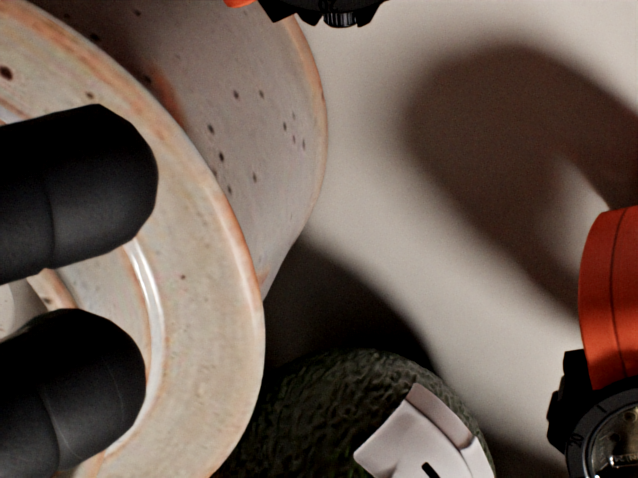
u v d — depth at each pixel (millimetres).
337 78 305
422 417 299
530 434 345
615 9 278
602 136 294
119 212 102
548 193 305
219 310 248
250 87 273
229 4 239
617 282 254
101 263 238
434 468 294
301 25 300
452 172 310
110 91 229
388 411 299
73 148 100
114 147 101
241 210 261
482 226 315
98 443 105
